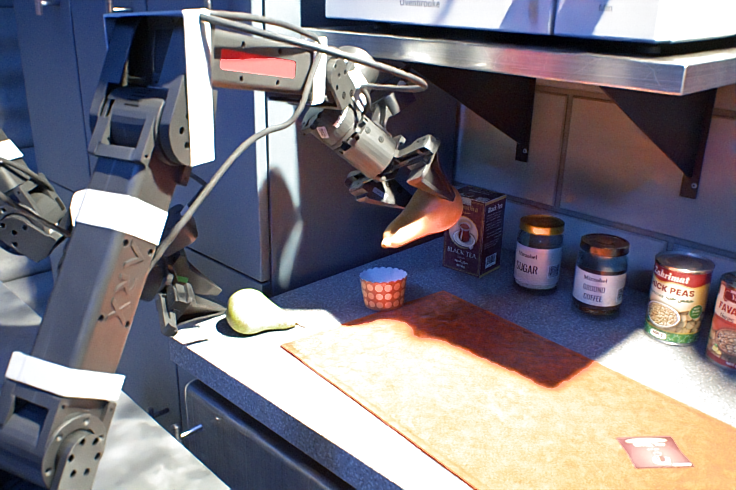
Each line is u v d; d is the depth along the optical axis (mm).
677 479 695
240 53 638
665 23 657
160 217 579
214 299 1191
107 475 671
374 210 1215
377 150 854
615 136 1113
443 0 814
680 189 1057
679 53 729
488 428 767
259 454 862
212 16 548
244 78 648
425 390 835
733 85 976
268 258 1076
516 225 1287
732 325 885
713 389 859
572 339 972
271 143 1019
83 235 555
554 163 1201
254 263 1079
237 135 1031
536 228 1072
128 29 582
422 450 733
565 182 1195
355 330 974
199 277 917
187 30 540
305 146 1066
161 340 1372
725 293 888
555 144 1192
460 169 1346
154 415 1401
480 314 1029
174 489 654
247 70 651
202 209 1149
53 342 539
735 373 896
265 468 860
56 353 536
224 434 914
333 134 836
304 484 806
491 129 1275
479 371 879
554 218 1115
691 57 691
